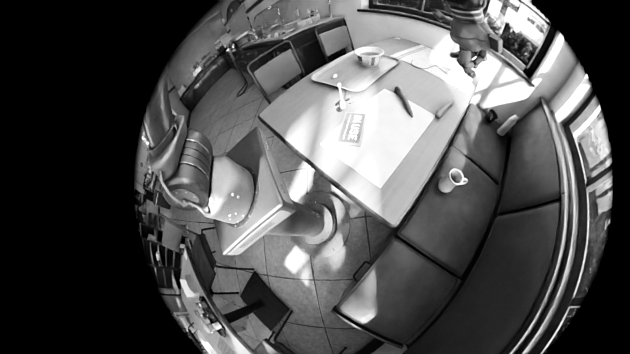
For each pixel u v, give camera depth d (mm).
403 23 697
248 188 276
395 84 550
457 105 526
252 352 166
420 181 411
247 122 1407
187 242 730
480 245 656
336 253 996
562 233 158
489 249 497
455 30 134
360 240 1031
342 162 425
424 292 544
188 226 900
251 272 884
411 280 565
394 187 404
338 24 861
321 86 544
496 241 484
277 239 1003
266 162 333
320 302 861
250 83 1711
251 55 1090
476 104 955
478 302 341
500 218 547
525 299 172
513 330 124
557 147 273
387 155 433
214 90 2041
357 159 427
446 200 681
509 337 115
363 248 1014
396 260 589
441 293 537
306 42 819
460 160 755
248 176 288
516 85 550
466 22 103
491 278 375
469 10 75
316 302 859
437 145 452
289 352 380
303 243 964
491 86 727
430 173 420
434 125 479
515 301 203
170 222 270
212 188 178
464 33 127
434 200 680
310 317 805
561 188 220
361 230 1054
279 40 653
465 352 188
